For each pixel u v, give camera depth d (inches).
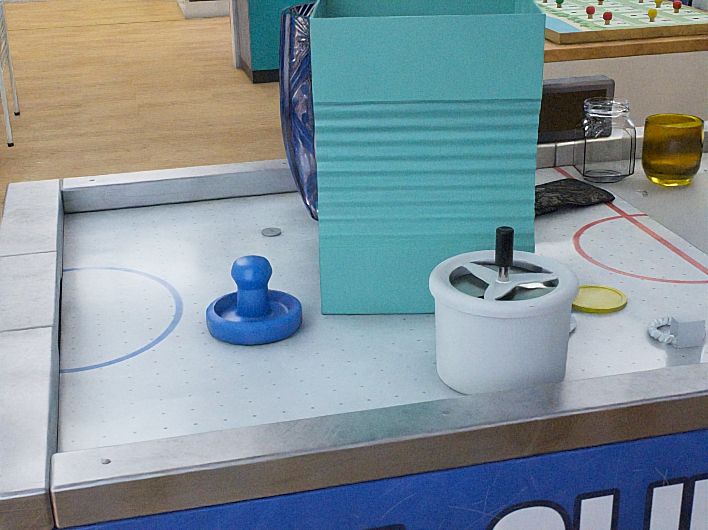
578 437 33.23
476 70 38.95
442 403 33.49
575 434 33.16
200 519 31.12
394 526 32.83
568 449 33.33
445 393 36.90
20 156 175.28
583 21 105.18
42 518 29.90
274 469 31.08
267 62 219.56
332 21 38.40
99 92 217.63
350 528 32.47
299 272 47.32
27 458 31.10
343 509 32.16
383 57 38.86
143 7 323.40
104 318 43.30
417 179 41.62
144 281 46.79
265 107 202.42
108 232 52.68
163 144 179.98
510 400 33.56
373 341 40.78
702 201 54.77
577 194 54.89
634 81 101.08
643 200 55.13
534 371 35.86
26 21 304.04
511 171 41.37
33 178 163.79
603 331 41.10
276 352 40.11
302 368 38.87
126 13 313.30
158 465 30.59
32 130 190.66
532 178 41.45
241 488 31.06
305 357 39.67
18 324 39.68
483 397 33.78
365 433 31.94
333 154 41.21
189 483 30.59
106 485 29.99
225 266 48.19
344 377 38.15
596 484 34.08
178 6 323.59
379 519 32.60
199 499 30.86
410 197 41.78
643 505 34.85
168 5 325.97
